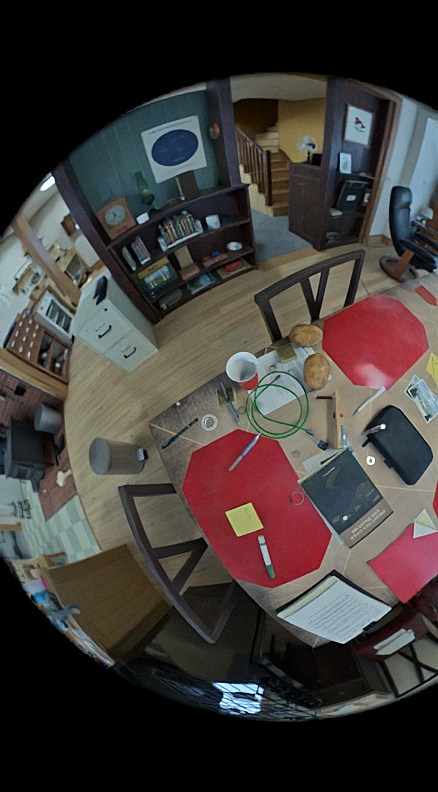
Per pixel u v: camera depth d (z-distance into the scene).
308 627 0.288
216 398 0.536
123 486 0.322
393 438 0.459
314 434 0.504
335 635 0.266
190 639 0.307
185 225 0.968
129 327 1.069
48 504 0.888
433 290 0.708
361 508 0.425
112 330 0.975
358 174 0.984
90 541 0.869
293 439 0.500
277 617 0.323
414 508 0.427
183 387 1.351
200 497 0.448
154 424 0.512
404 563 0.364
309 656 0.405
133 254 1.004
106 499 1.046
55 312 1.256
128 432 1.237
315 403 0.530
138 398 1.326
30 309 0.770
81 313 0.766
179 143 0.354
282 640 0.418
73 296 0.776
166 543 0.981
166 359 1.431
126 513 0.303
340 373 0.558
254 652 0.267
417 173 0.800
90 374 1.416
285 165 1.860
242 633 0.387
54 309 1.211
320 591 0.343
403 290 0.688
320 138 0.999
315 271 0.542
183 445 0.494
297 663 0.294
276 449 0.490
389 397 0.534
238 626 0.439
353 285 0.694
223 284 1.691
